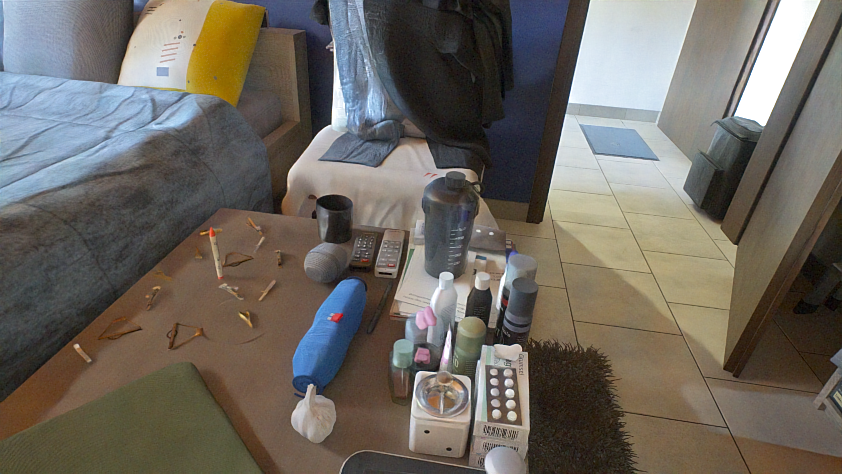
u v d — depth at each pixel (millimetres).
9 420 598
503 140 1920
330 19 1449
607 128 3342
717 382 1326
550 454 1095
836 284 1669
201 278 872
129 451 560
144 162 1049
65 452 553
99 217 896
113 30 1533
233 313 795
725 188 2112
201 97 1373
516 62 1765
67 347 708
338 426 618
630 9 3227
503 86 1513
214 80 1507
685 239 2028
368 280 897
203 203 1158
